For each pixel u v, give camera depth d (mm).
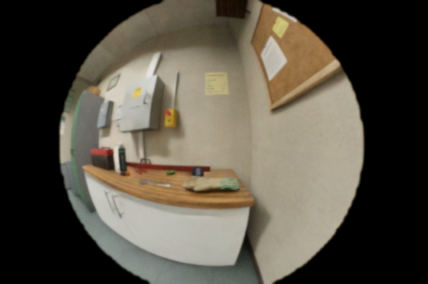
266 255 223
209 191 343
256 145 597
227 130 684
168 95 706
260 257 258
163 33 712
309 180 176
